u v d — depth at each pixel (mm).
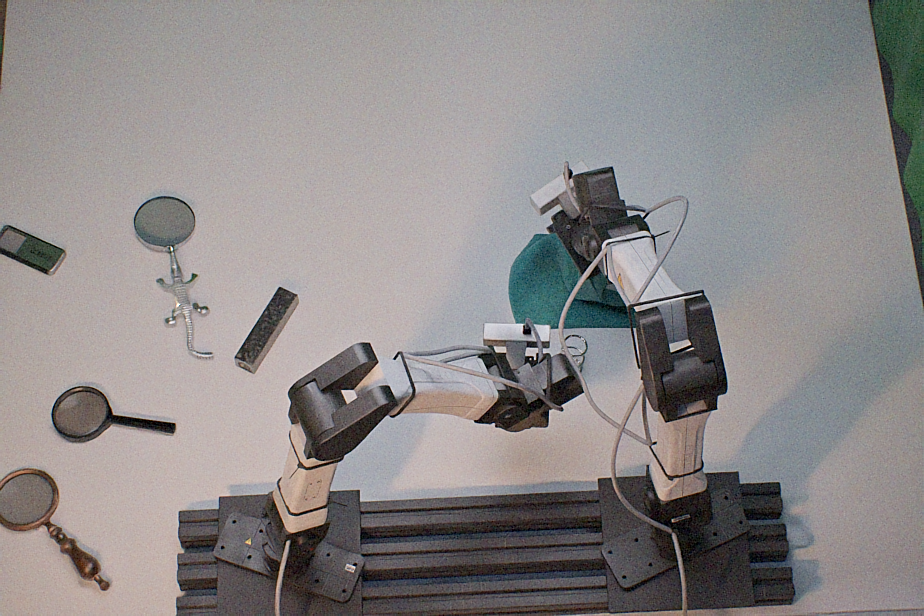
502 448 2875
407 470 2861
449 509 2793
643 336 2408
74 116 3174
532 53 3218
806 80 3181
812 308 2978
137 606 2767
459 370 2435
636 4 3262
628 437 2880
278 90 3192
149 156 3134
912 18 3038
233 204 3087
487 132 3145
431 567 2745
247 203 3088
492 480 2850
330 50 3228
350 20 3257
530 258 2971
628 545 2737
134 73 3213
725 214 3062
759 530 2762
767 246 3033
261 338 2942
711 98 3168
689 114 3154
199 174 3116
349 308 2993
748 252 3028
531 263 2976
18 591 2782
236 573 2739
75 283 3023
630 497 2783
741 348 2948
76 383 2940
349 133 3149
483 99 3176
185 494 2849
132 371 2948
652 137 3134
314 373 2427
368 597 2725
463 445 2878
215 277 3024
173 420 2907
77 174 3120
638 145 3127
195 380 2938
